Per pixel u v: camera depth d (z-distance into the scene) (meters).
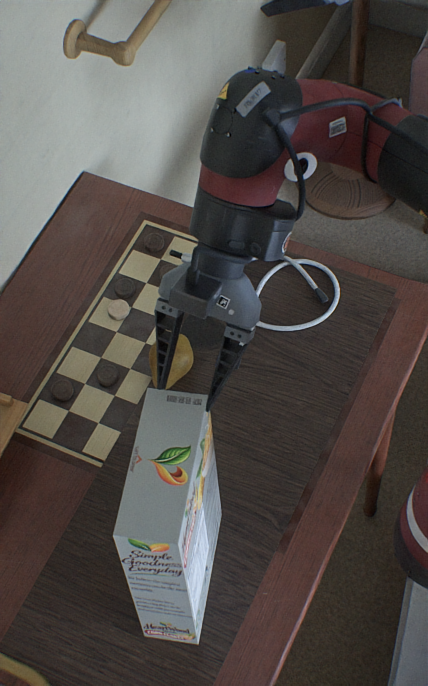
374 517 2.311
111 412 1.635
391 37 3.080
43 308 1.745
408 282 1.727
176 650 1.435
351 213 2.725
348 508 1.532
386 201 2.737
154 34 1.984
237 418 1.614
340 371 1.646
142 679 1.417
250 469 1.568
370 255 2.678
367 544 2.279
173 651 1.434
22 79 1.620
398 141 1.138
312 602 2.221
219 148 1.117
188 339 1.694
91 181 1.882
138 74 1.978
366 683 2.127
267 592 1.471
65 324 1.726
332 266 1.753
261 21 2.474
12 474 1.590
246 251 1.160
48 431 1.624
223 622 1.451
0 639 1.460
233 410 1.622
